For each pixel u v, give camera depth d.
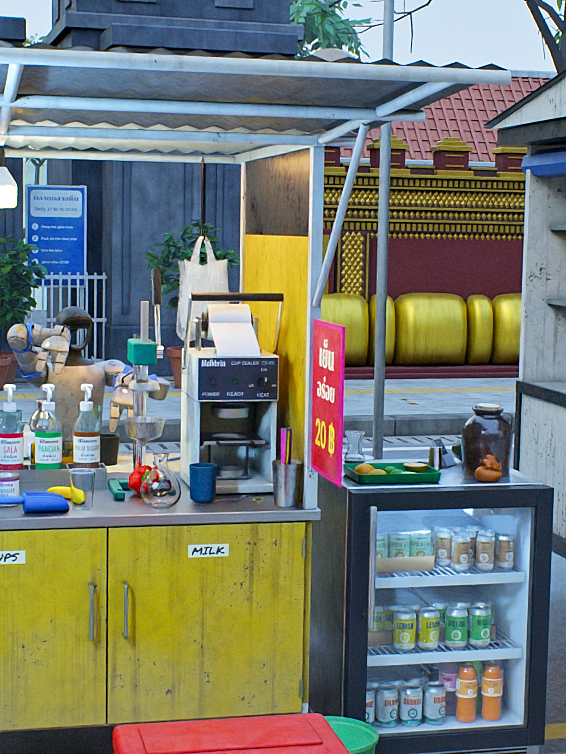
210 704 3.787
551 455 5.779
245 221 4.628
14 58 2.465
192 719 3.797
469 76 2.654
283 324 4.087
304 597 3.832
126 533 3.685
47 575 3.650
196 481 3.828
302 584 3.810
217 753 2.844
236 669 3.793
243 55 2.582
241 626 3.784
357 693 3.918
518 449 6.106
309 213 3.736
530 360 6.074
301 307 3.868
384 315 5.376
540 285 6.047
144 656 3.732
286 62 2.576
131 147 4.459
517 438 6.102
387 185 5.324
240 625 3.783
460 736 4.003
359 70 2.604
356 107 3.143
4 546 3.617
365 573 3.886
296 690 3.838
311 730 2.968
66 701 3.697
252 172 4.512
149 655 3.735
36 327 4.569
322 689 4.192
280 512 3.770
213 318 4.048
